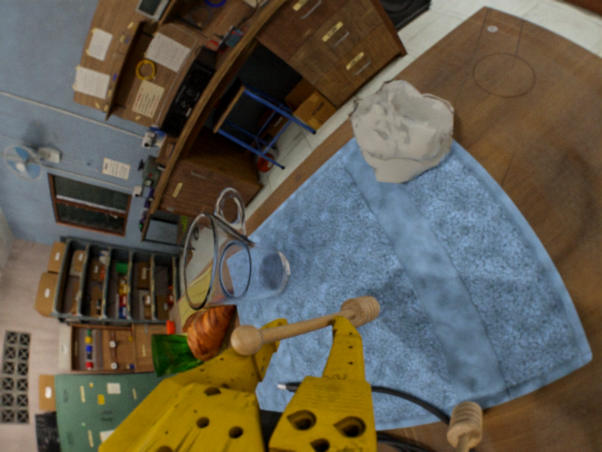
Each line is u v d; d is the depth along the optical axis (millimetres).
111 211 2131
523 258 81
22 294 1277
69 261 2102
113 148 1501
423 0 854
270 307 220
